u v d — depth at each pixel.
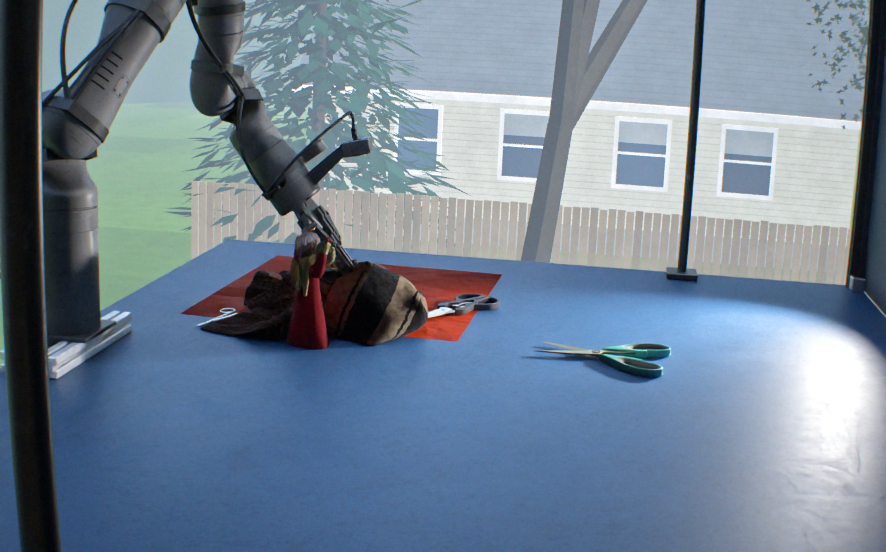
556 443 1.313
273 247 2.327
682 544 1.057
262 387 1.463
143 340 1.639
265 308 1.792
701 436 1.349
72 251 1.495
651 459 1.272
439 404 1.432
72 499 1.087
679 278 2.192
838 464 1.264
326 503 1.122
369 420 1.363
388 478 1.193
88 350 1.535
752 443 1.329
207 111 1.686
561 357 1.654
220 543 1.020
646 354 1.667
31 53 0.412
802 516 1.121
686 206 2.183
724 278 2.222
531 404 1.446
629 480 1.210
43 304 0.437
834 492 1.183
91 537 1.009
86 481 1.133
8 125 0.414
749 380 1.574
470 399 1.456
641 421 1.396
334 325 1.701
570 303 1.973
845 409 1.458
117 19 1.482
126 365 1.519
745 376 1.592
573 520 1.106
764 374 1.604
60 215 1.480
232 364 1.551
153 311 1.798
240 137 1.677
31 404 0.438
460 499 1.148
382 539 1.049
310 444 1.277
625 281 2.159
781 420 1.411
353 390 1.470
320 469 1.207
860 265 2.169
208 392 1.431
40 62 0.418
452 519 1.100
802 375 1.603
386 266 2.197
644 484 1.200
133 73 1.504
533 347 1.699
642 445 1.315
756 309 1.983
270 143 1.706
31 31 0.410
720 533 1.082
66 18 1.456
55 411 1.327
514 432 1.344
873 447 1.319
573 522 1.102
